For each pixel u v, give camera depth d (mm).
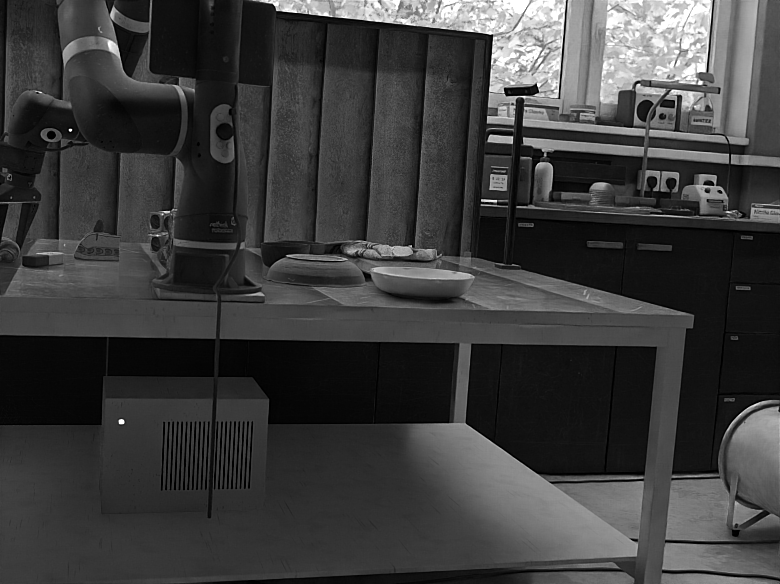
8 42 2952
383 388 3499
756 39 4405
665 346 2195
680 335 2201
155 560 2081
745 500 3249
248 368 3367
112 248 2519
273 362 3387
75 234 3068
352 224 3301
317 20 3172
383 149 3300
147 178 3107
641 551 2266
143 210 3115
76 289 1951
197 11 1942
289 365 3402
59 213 3048
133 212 3107
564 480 3669
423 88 3312
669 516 3334
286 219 3240
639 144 4327
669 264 3733
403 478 2762
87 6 1969
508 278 2753
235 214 1937
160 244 2791
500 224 3540
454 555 2219
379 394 3497
